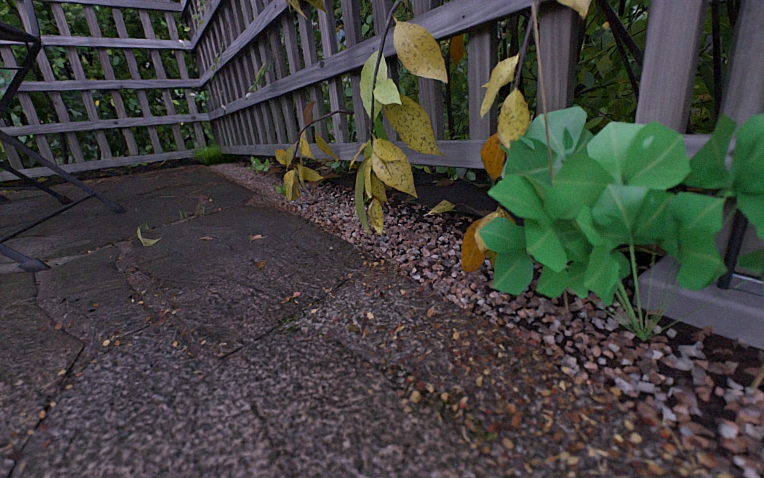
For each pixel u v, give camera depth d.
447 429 0.258
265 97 1.214
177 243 0.727
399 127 0.522
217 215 0.923
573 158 0.278
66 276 0.605
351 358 0.342
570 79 0.417
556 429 0.253
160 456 0.256
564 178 0.294
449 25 0.503
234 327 0.411
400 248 0.615
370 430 0.263
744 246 0.339
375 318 0.407
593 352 0.331
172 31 1.942
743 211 0.217
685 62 0.324
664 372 0.304
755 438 0.242
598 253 0.250
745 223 0.328
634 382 0.290
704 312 0.349
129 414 0.297
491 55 0.490
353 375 0.319
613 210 0.265
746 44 0.304
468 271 0.464
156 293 0.520
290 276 0.530
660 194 0.258
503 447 0.243
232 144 1.905
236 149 1.752
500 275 0.300
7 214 1.163
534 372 0.307
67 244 0.786
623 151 0.268
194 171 1.882
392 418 0.271
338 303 0.447
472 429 0.251
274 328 0.407
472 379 0.305
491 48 0.487
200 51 1.943
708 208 0.232
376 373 0.319
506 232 0.312
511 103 0.351
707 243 0.223
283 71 1.104
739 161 0.222
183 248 0.694
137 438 0.273
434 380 0.308
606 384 0.297
